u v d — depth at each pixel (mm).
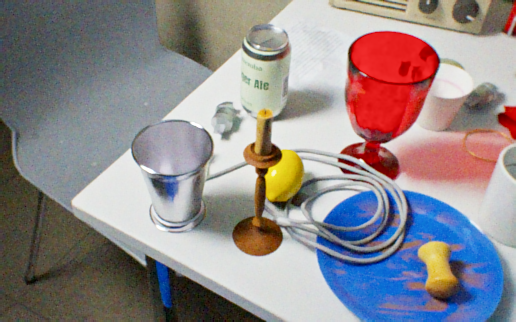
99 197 780
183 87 1381
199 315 1513
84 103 1306
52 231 1673
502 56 1017
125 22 1337
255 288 696
